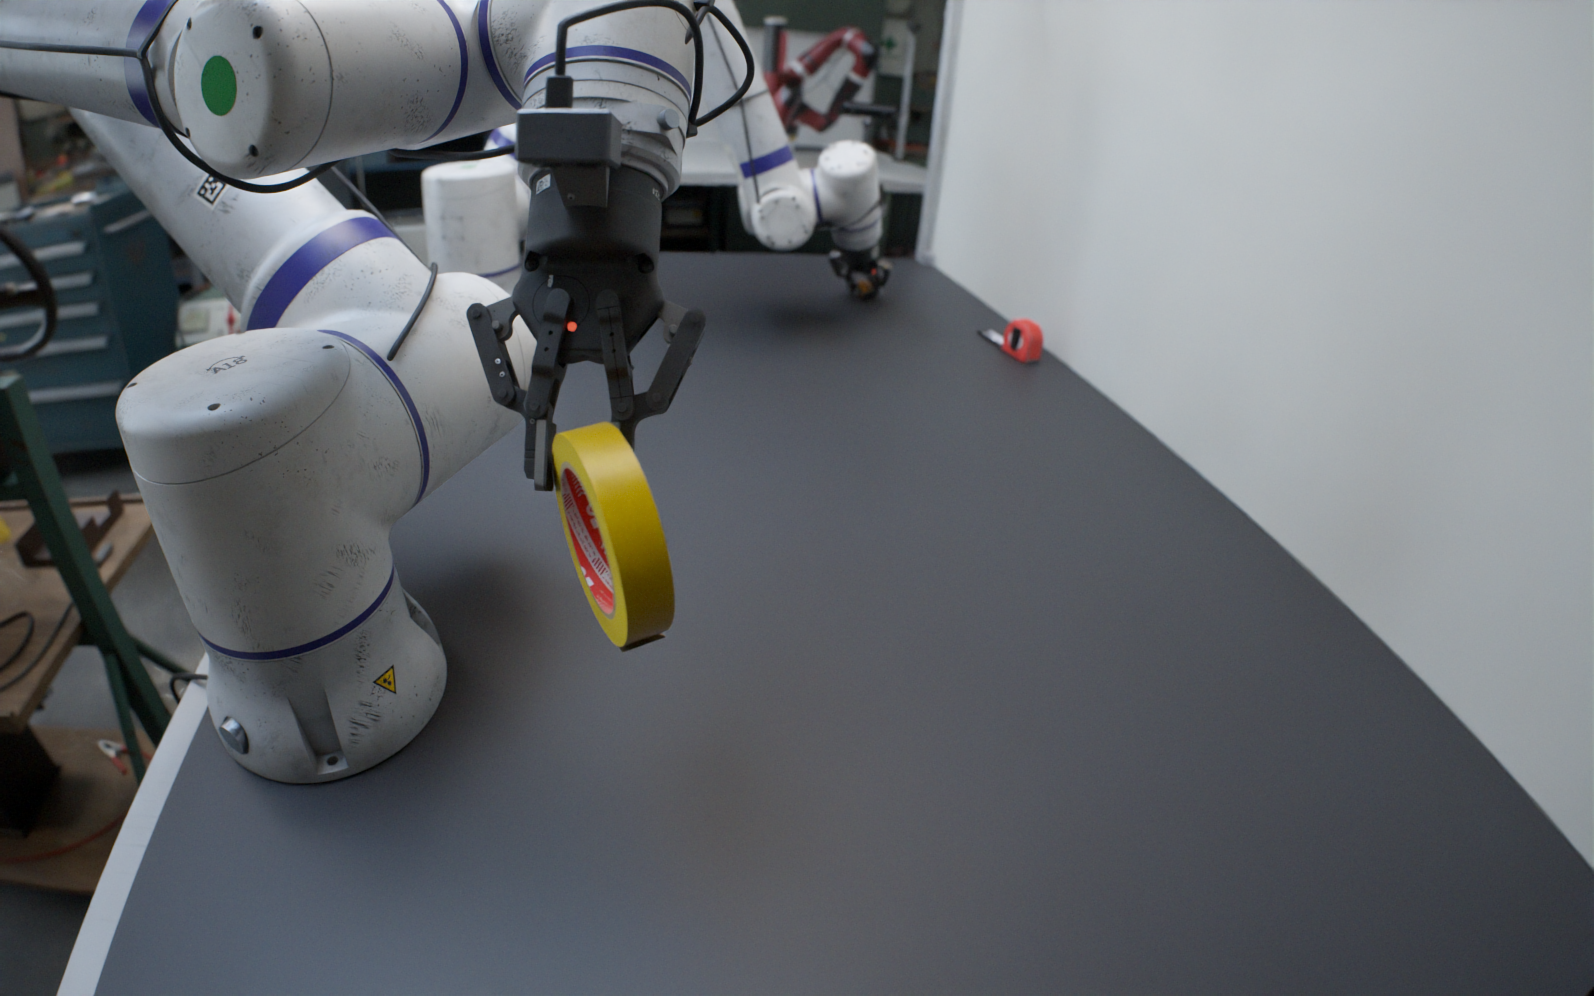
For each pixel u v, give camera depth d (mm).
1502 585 532
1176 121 953
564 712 564
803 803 508
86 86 319
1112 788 524
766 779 525
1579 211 421
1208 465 966
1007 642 666
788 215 1151
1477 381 554
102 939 335
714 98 1078
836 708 589
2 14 312
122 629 872
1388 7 572
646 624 349
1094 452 1013
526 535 760
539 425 391
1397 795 499
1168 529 850
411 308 537
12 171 1862
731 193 4446
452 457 553
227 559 391
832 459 942
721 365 1182
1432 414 611
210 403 361
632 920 421
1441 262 580
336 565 443
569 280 395
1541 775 469
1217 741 563
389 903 406
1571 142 414
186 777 455
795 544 780
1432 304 598
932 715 587
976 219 1620
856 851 475
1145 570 775
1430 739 551
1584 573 445
